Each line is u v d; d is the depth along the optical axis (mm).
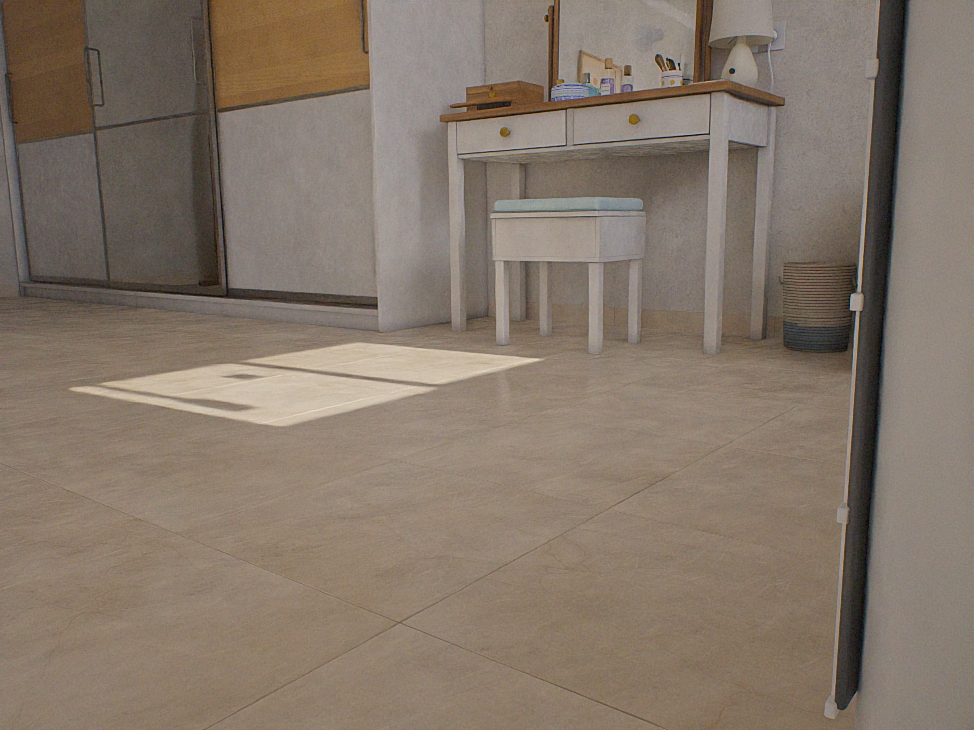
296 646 759
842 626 305
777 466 1295
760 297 2646
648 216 2927
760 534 1015
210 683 699
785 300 2443
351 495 1182
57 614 828
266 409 1745
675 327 2921
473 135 2807
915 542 269
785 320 2453
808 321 2382
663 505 1124
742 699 666
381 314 2953
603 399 1802
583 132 2542
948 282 250
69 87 4214
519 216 2481
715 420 1599
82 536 1037
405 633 781
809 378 2010
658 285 2941
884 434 286
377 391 1920
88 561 959
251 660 736
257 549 989
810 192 2573
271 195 3331
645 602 838
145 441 1496
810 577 891
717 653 737
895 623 281
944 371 254
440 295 3192
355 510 1119
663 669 712
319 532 1041
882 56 270
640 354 2407
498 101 2705
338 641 767
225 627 797
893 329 279
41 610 837
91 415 1710
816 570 909
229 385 2015
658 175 2881
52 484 1251
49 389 1994
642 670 711
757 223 2618
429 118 3049
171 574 920
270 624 802
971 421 248
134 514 1115
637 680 695
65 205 4419
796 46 2538
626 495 1167
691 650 743
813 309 2369
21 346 2736
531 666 720
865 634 304
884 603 286
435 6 3017
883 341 292
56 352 2593
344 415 1681
